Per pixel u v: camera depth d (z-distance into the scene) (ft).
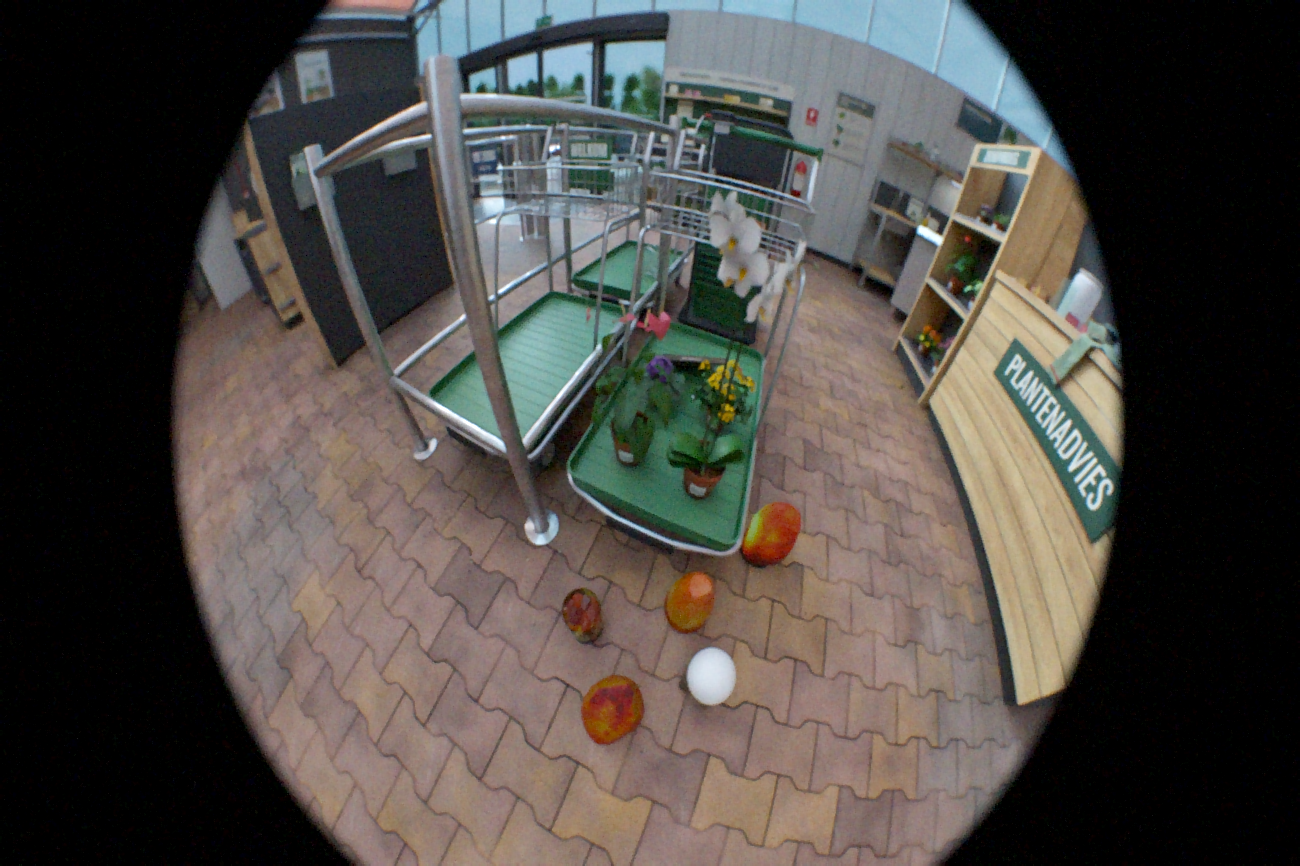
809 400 4.806
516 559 2.742
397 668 1.839
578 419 4.064
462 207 1.105
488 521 2.961
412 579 2.396
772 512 2.516
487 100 0.985
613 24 8.583
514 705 1.902
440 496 3.058
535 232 10.122
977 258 4.298
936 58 5.209
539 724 1.841
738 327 5.745
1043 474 1.924
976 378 3.503
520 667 2.111
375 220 4.294
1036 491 1.990
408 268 5.473
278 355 4.606
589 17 8.997
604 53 10.091
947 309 5.402
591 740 1.817
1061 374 1.747
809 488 3.600
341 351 4.430
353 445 3.307
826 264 11.492
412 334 5.251
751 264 1.394
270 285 4.384
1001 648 1.893
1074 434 1.515
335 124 2.724
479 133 2.676
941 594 2.570
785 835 1.316
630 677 2.175
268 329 5.502
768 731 1.889
